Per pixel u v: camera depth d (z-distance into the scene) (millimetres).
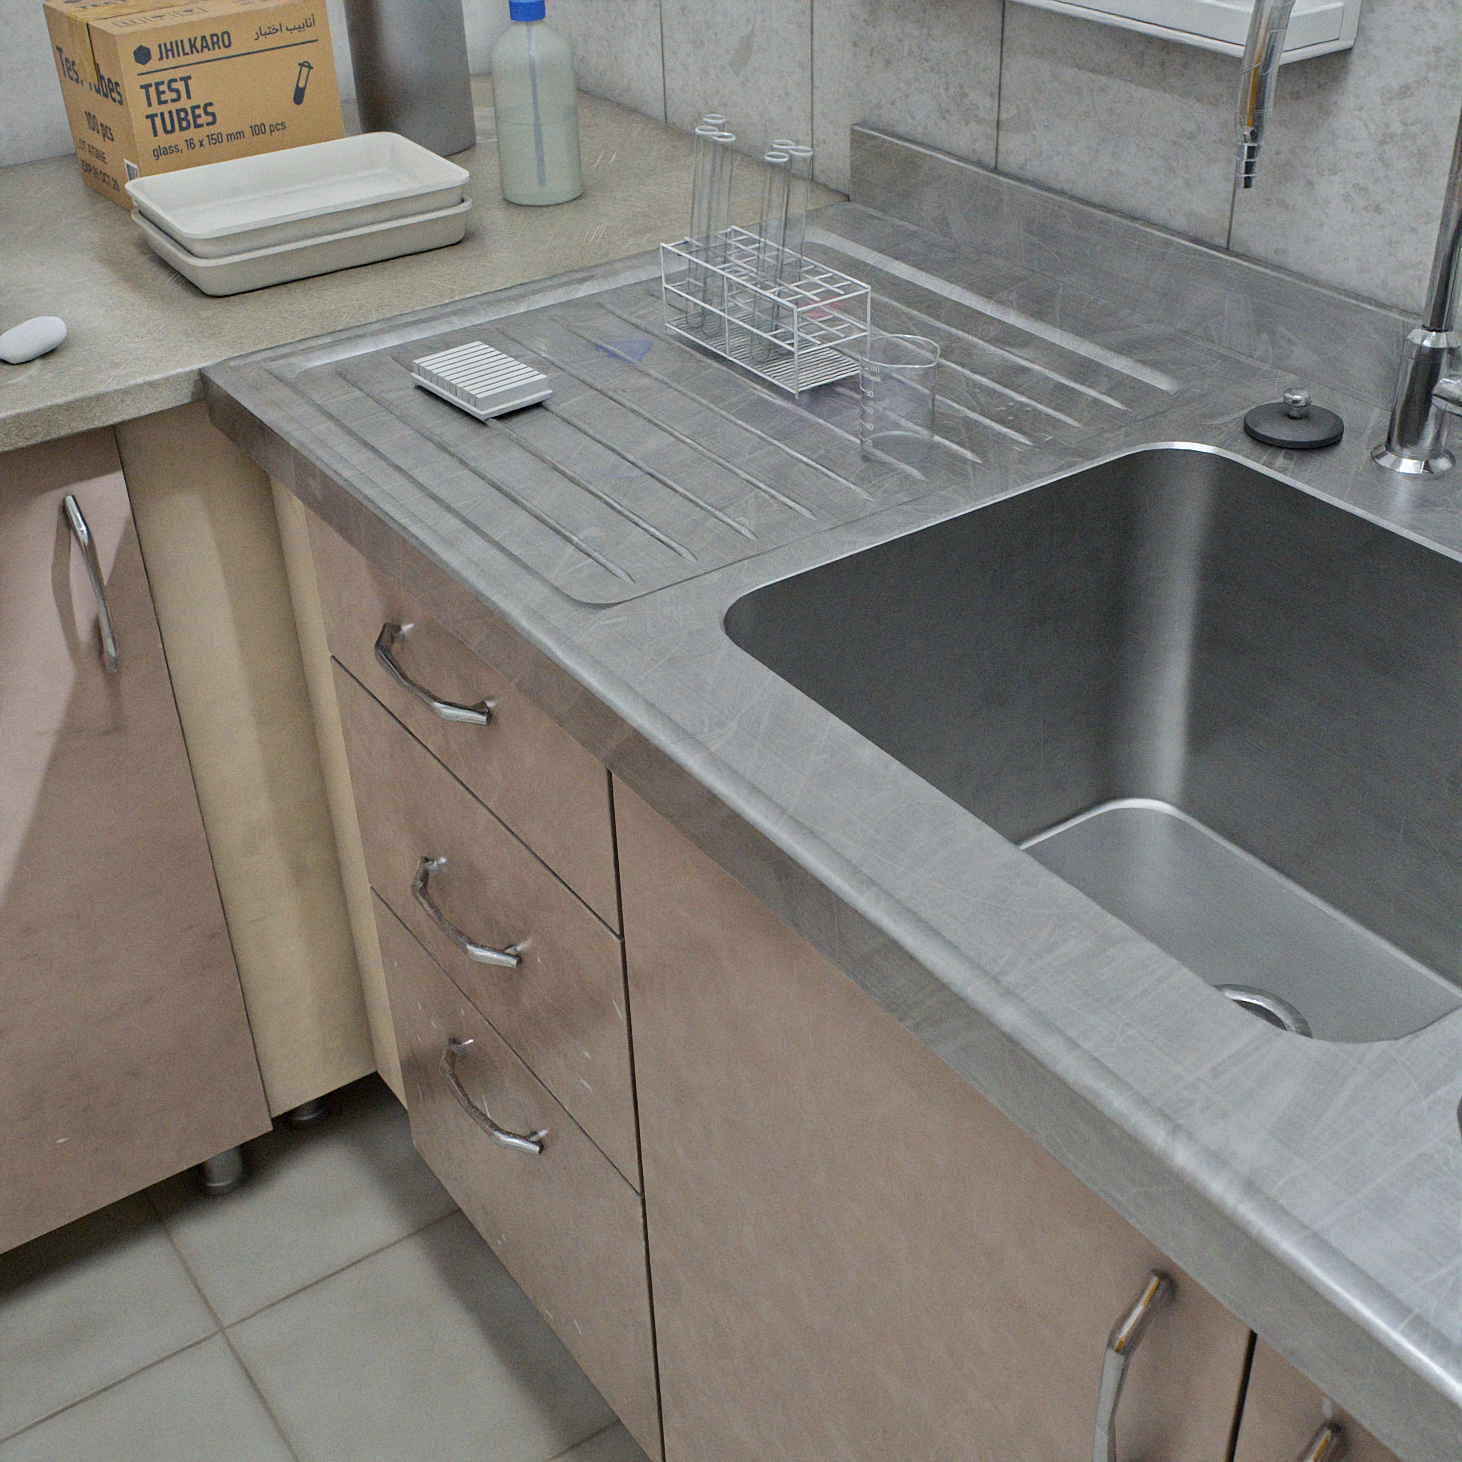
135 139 1631
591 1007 1272
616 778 1108
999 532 1188
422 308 1482
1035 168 1480
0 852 1526
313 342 1424
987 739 1270
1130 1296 830
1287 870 1294
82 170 1774
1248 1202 684
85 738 1523
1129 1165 726
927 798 905
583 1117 1362
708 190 1709
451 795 1366
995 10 1458
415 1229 1838
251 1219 1855
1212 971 1219
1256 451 1216
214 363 1403
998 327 1427
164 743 1567
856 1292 1070
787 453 1249
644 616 1061
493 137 1874
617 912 1179
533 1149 1456
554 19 2019
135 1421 1662
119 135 1658
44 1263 1816
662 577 1112
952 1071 894
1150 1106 727
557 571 1122
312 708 1650
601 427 1295
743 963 1048
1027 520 1198
